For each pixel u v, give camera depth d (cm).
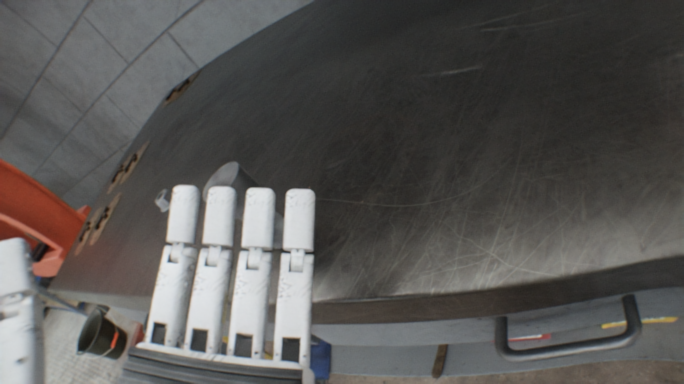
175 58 84.0
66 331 248.5
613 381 67.2
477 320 25.5
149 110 101.0
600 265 13.0
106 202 60.1
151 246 36.3
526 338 67.3
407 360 80.5
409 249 19.3
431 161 22.4
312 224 17.1
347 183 25.3
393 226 20.8
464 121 23.1
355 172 25.6
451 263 17.4
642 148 14.7
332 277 20.8
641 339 54.2
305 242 16.6
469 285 16.2
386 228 21.0
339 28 46.6
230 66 65.3
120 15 73.6
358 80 33.9
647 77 16.8
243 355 13.6
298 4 69.0
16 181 92.6
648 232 12.4
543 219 16.0
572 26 23.1
